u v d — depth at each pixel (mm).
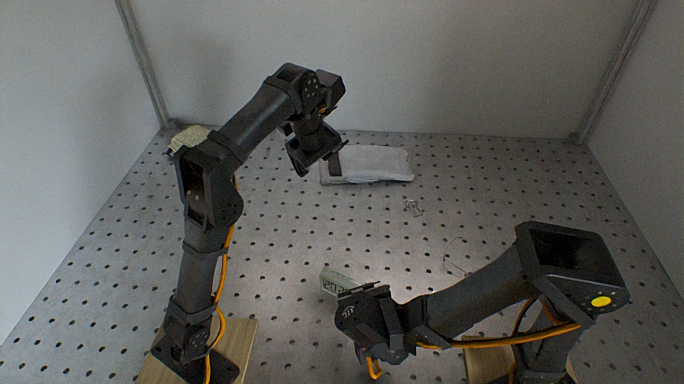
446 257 1002
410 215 1112
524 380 661
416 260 997
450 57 1213
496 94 1282
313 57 1255
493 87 1266
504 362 790
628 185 1114
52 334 863
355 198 1167
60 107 979
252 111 636
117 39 1184
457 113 1343
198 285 672
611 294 455
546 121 1331
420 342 622
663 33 1000
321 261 1000
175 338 705
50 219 965
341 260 1001
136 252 1043
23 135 876
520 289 490
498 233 1057
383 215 1114
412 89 1298
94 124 1105
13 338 856
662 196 980
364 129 1422
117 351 833
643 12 1046
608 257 478
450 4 1110
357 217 1110
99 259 1015
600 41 1137
